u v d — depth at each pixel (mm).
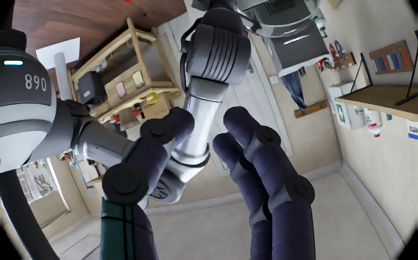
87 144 335
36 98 192
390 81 626
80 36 1791
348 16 781
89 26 1714
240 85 2280
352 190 1490
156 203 2890
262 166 65
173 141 70
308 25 556
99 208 3395
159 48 2410
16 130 165
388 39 522
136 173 54
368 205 1157
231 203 2406
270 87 2163
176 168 294
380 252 696
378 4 476
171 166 297
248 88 2259
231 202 2423
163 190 312
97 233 2580
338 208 1377
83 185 3440
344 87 1102
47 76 225
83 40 1900
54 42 1593
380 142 897
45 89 212
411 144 546
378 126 686
